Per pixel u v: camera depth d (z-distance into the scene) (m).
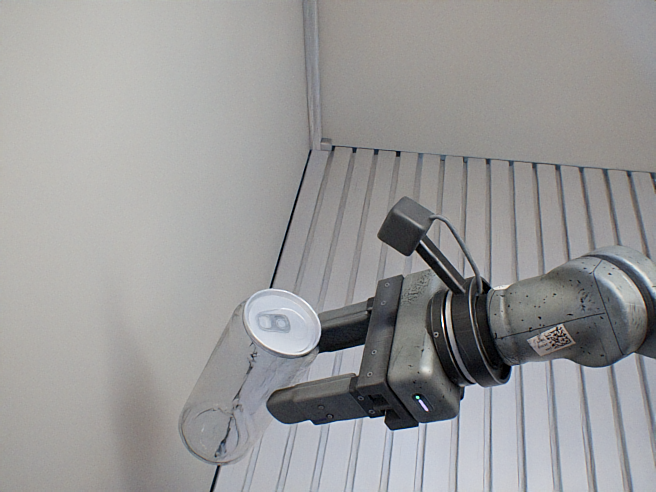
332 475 0.830
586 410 0.891
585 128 1.170
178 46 0.571
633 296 0.363
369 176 1.225
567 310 0.380
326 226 1.134
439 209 1.175
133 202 0.514
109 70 0.454
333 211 1.159
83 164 0.432
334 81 1.184
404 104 1.195
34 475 0.412
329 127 1.257
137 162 0.514
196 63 0.619
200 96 0.639
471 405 0.894
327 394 0.440
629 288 0.364
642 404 0.890
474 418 0.880
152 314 0.576
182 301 0.649
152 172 0.544
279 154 1.014
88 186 0.442
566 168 1.226
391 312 0.451
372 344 0.437
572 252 1.081
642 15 1.015
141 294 0.548
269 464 0.842
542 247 1.094
